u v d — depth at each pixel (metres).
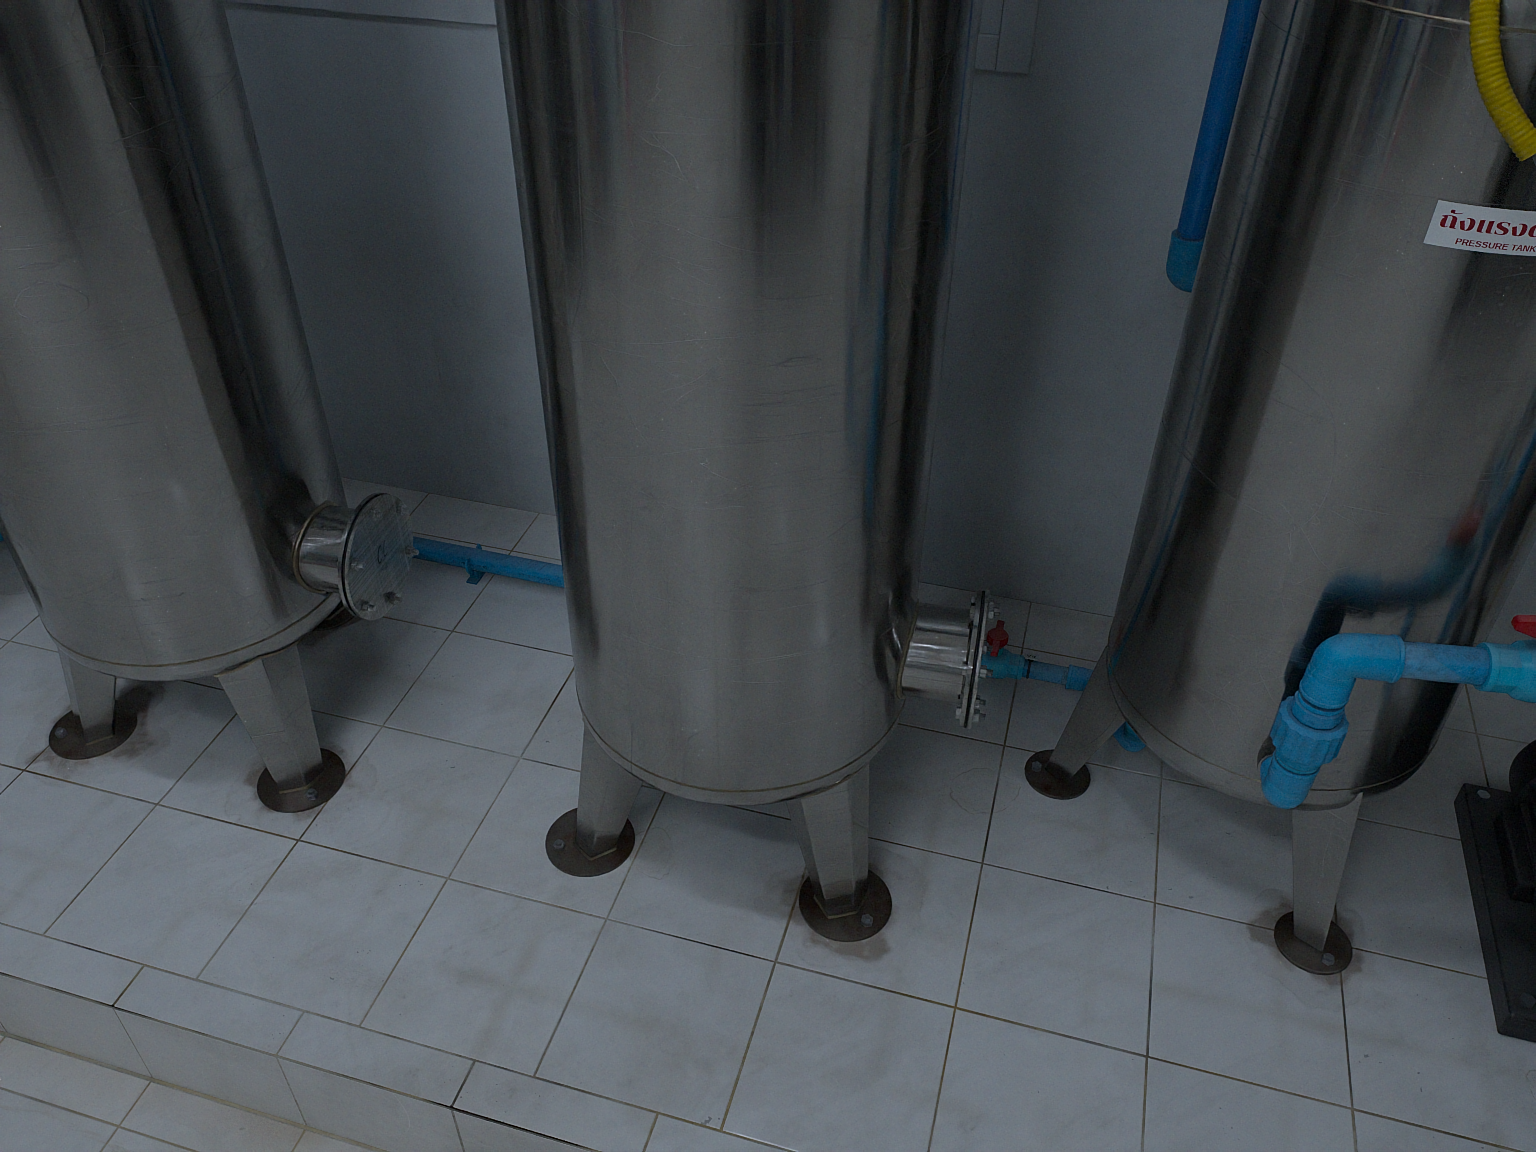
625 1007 1.373
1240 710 1.275
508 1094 1.294
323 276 1.934
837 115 0.885
